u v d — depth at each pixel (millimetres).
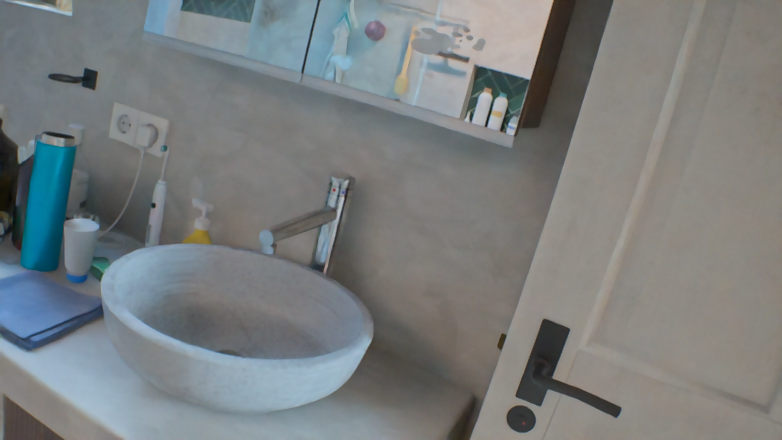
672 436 859
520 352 922
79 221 1132
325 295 1094
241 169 1275
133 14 1331
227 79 1257
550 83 1004
